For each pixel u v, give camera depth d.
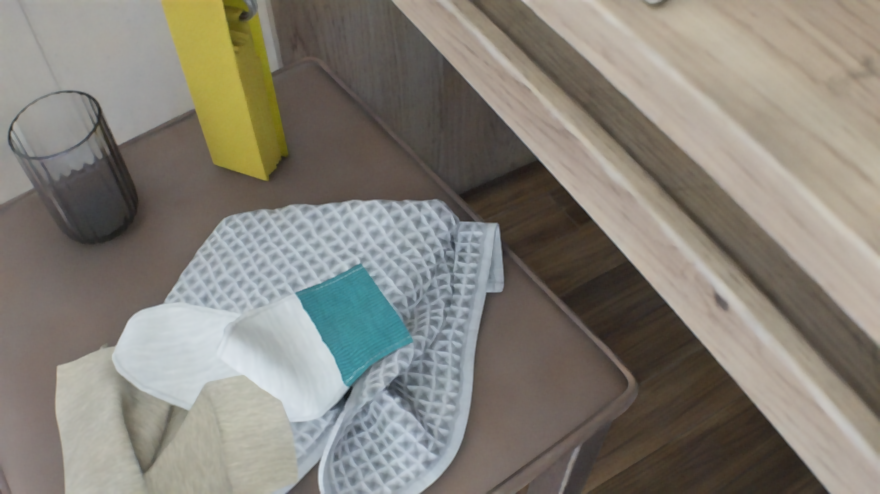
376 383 0.450
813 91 0.231
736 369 0.318
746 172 0.225
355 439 0.465
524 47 0.407
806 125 0.222
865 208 0.203
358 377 0.463
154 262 0.554
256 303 0.498
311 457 0.461
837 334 0.301
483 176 1.193
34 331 0.519
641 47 0.245
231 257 0.522
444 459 0.458
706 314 0.322
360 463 0.458
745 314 0.299
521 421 0.477
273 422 0.470
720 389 0.991
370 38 0.884
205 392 0.474
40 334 0.517
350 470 0.453
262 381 0.440
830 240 0.205
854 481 0.274
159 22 0.783
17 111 0.766
